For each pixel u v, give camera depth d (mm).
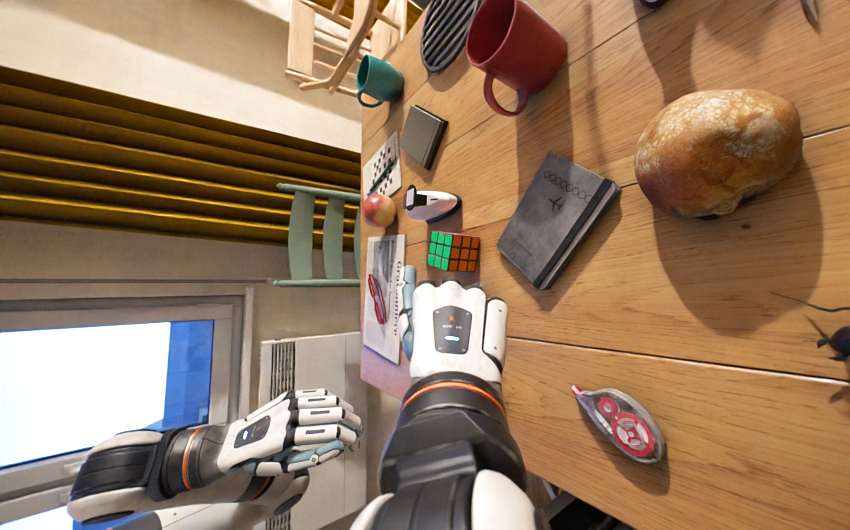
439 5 603
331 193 1160
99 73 1088
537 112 405
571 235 342
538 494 1213
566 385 353
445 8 559
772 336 226
